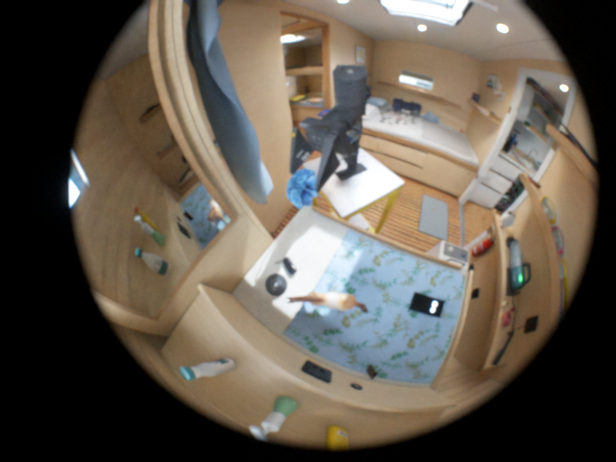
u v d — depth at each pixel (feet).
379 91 8.817
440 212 4.988
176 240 0.628
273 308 1.223
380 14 2.548
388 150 6.011
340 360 0.810
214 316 0.715
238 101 0.968
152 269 0.396
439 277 1.377
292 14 2.102
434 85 6.097
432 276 1.407
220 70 0.708
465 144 4.982
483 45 1.717
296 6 1.974
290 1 1.684
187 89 0.475
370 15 2.760
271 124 3.303
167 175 0.523
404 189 5.956
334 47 4.171
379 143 6.023
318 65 8.043
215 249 1.030
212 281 1.010
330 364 0.774
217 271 1.071
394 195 2.733
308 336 1.019
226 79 0.794
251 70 2.124
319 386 0.381
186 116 0.550
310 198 0.895
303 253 1.743
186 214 0.700
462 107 5.566
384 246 1.781
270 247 1.781
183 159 0.605
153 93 0.269
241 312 1.005
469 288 1.109
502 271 1.151
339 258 1.695
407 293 1.314
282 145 3.974
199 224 0.815
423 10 1.603
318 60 9.946
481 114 4.168
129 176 0.268
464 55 3.765
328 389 0.363
